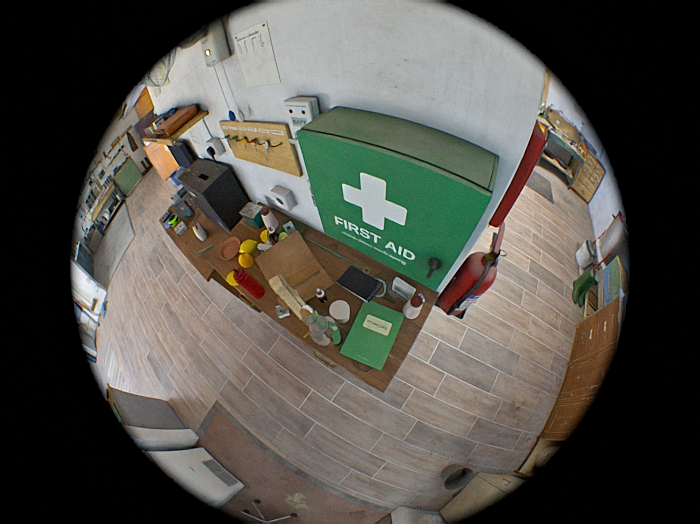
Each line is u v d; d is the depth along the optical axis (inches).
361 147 12.24
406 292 29.14
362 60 10.79
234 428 50.13
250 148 27.00
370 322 29.73
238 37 10.32
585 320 45.10
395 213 15.54
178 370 59.07
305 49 11.25
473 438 43.68
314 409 53.72
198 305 71.25
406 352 27.89
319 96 15.48
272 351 62.49
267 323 66.82
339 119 14.15
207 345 63.87
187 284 75.97
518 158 10.54
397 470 42.22
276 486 39.58
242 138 24.86
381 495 37.46
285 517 28.66
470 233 12.63
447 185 10.96
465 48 6.38
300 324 30.87
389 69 10.64
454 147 11.77
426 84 10.38
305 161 16.24
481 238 74.92
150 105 94.26
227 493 27.03
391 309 30.33
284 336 64.55
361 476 42.13
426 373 56.13
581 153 60.17
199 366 60.19
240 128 23.92
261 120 21.69
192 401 53.65
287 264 35.12
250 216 36.72
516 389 48.41
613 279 33.09
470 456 40.43
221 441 47.12
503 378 51.30
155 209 105.73
